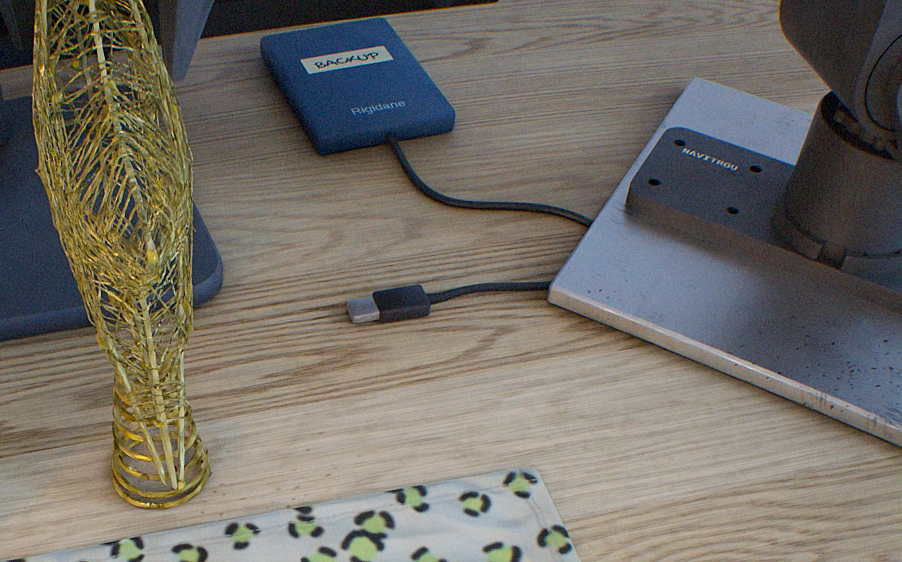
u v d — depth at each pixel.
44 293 0.513
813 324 0.484
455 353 0.497
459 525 0.439
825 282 0.499
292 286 0.528
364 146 0.590
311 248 0.544
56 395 0.493
